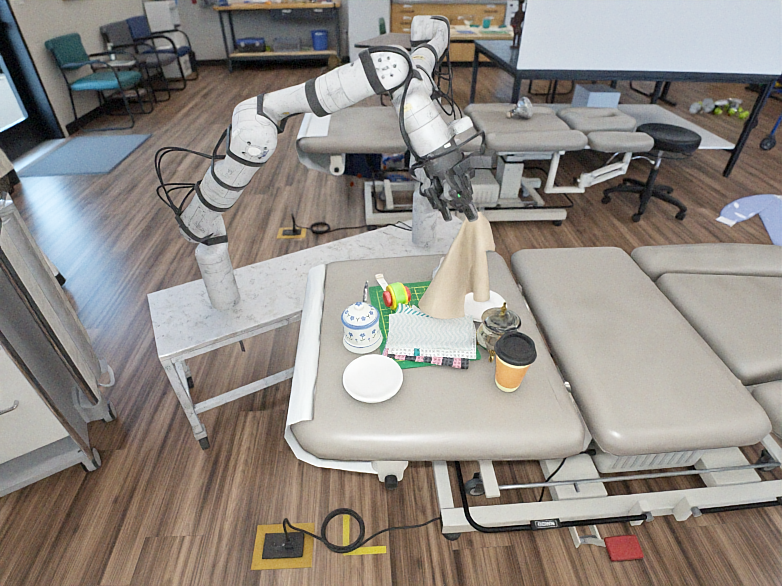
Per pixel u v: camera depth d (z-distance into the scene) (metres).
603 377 0.915
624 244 2.513
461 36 4.235
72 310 1.401
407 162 3.173
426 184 1.469
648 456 1.253
